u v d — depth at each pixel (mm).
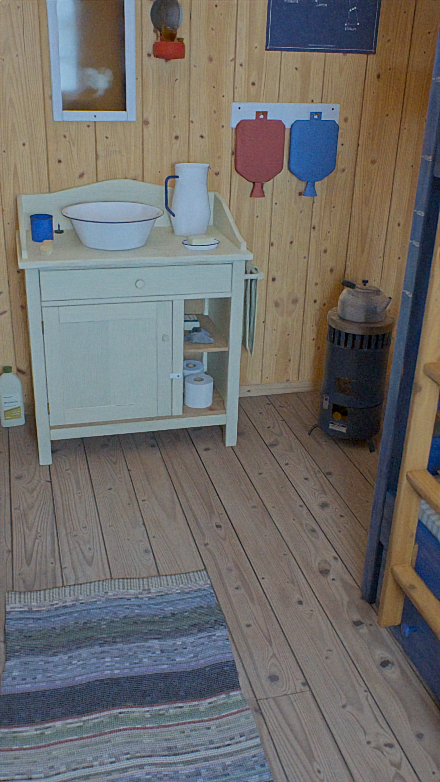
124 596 2161
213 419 2924
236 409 2929
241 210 3063
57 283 2547
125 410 2810
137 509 2574
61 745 1703
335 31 2863
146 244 2717
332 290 3318
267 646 2010
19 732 1726
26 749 1687
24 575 2242
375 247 3284
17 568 2270
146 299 2652
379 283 3363
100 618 2078
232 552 2374
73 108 2732
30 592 2159
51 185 2842
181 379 2817
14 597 2135
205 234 2871
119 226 2549
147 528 2476
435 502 1634
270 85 2887
